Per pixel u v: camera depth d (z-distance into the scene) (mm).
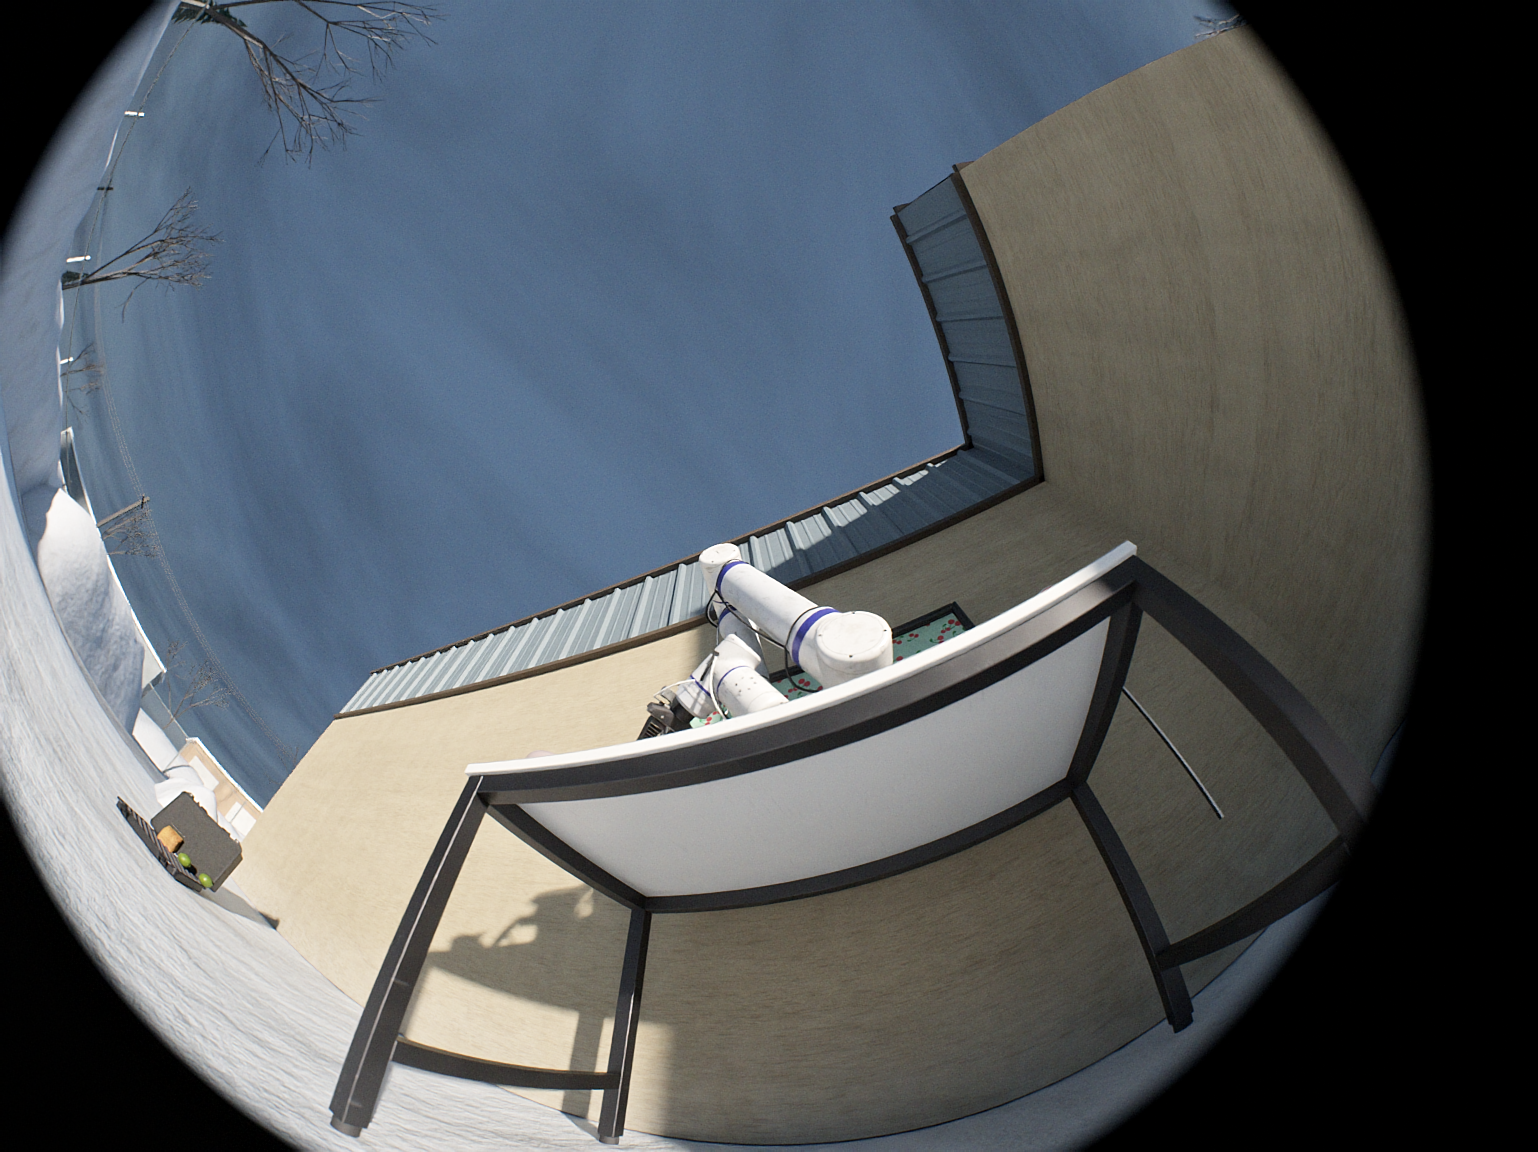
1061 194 915
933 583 1857
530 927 996
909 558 2127
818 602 2190
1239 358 454
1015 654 435
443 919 1047
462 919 1047
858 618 807
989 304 1849
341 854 1476
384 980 239
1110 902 360
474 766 686
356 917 1021
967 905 621
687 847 722
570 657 2716
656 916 964
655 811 663
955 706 529
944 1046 288
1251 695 142
